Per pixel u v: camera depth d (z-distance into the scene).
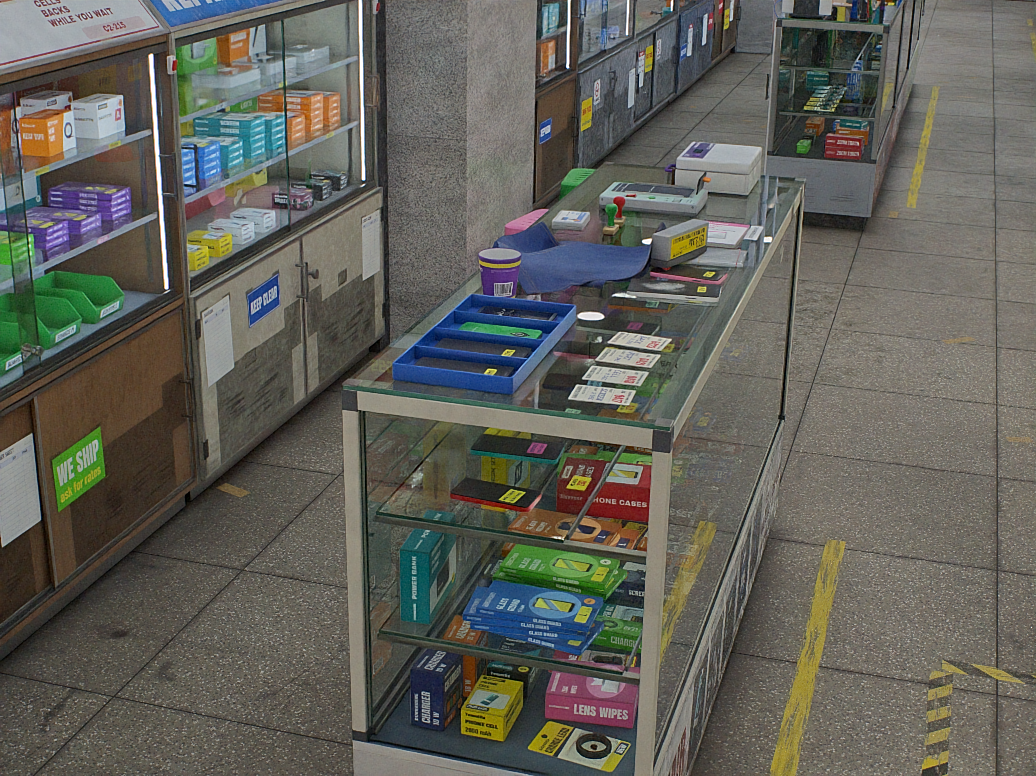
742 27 12.110
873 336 5.386
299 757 2.904
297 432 4.450
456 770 2.376
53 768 2.850
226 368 3.965
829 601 3.528
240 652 3.268
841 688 3.171
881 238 6.684
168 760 2.884
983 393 4.858
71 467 3.331
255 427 4.184
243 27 3.858
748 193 3.350
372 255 4.884
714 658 2.896
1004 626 3.428
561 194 5.655
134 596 3.494
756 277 2.809
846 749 2.959
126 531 3.603
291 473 4.171
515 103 5.342
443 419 2.160
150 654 3.252
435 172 4.939
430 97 4.853
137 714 3.031
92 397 3.384
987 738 2.999
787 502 4.047
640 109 8.877
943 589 3.593
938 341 5.346
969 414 4.680
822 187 6.777
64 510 3.326
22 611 3.229
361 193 4.776
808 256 6.378
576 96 7.278
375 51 4.739
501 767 2.355
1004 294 5.909
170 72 3.513
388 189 5.011
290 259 4.274
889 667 3.254
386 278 5.096
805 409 4.697
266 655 3.259
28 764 2.859
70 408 3.301
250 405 4.136
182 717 3.025
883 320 5.564
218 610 3.440
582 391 2.176
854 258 6.362
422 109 4.876
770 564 3.704
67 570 3.366
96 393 3.398
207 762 2.882
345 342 4.752
